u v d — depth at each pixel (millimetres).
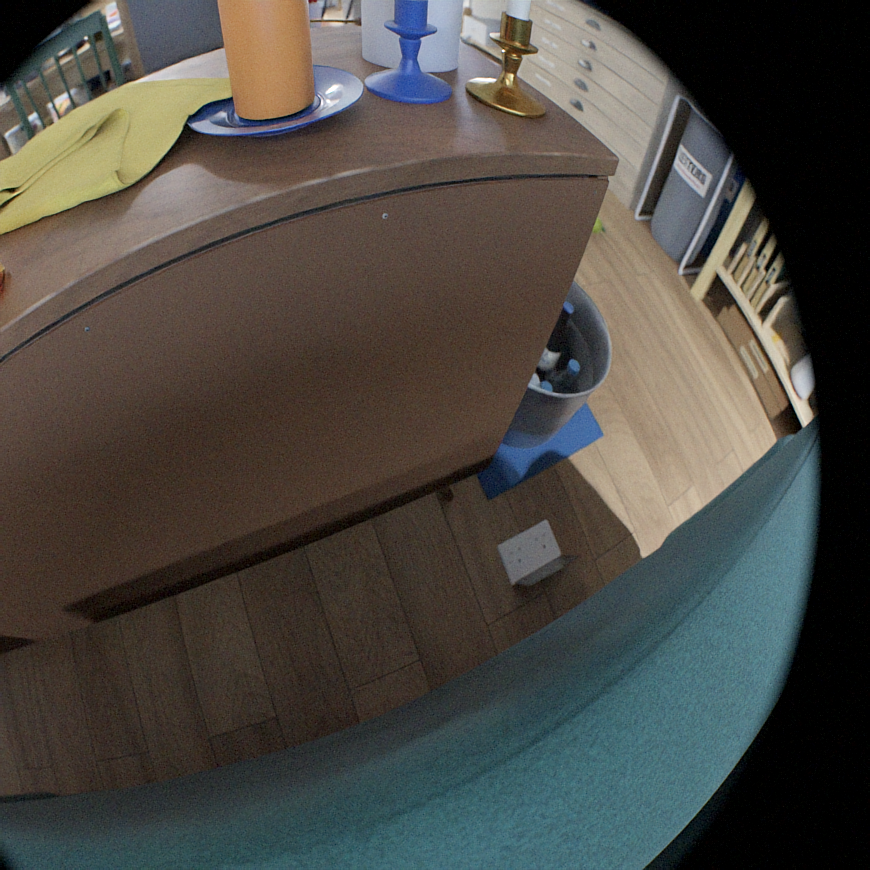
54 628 661
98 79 1271
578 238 358
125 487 423
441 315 397
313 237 279
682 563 267
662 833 130
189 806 279
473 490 1003
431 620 898
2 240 268
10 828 188
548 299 430
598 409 1077
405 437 573
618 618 256
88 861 151
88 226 250
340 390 438
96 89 1318
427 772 181
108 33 772
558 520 966
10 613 545
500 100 293
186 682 859
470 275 363
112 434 353
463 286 373
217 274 274
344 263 308
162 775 775
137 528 499
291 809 189
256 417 421
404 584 930
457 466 730
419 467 670
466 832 149
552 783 153
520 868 138
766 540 187
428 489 765
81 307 255
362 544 966
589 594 894
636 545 928
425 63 325
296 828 170
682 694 159
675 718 155
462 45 392
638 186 1357
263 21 199
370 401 474
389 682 853
